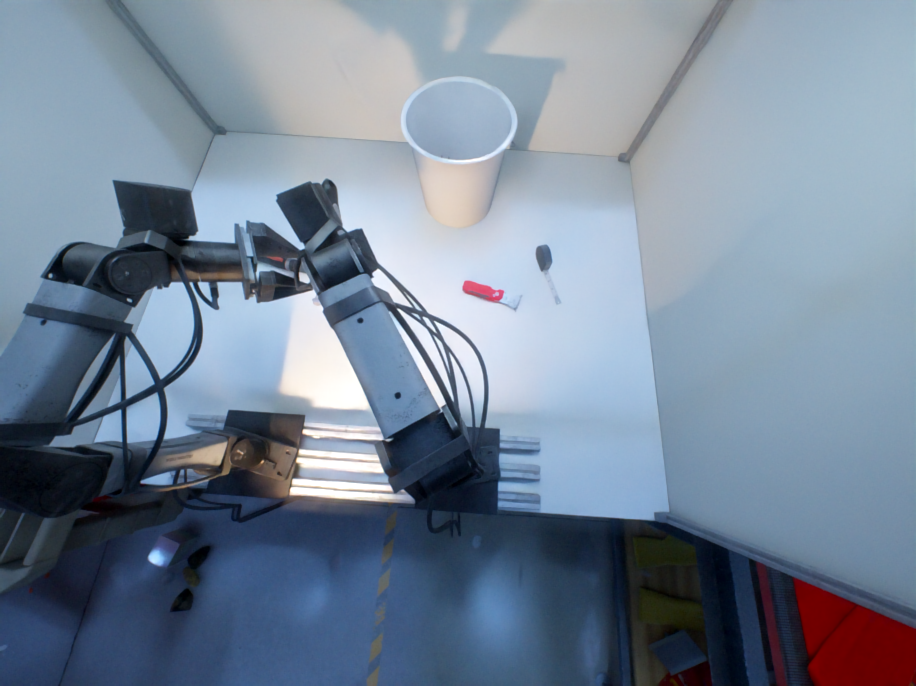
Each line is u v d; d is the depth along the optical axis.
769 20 0.547
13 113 0.573
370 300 0.318
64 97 0.643
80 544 0.961
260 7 0.710
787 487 0.467
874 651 0.676
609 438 0.761
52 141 0.630
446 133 0.863
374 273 0.882
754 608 0.699
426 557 1.422
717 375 0.610
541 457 0.746
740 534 0.537
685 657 1.103
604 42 0.731
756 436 0.521
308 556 1.415
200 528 1.440
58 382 0.314
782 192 0.505
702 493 0.626
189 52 0.809
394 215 0.940
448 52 0.772
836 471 0.408
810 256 0.457
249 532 1.439
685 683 1.110
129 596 1.359
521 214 0.949
